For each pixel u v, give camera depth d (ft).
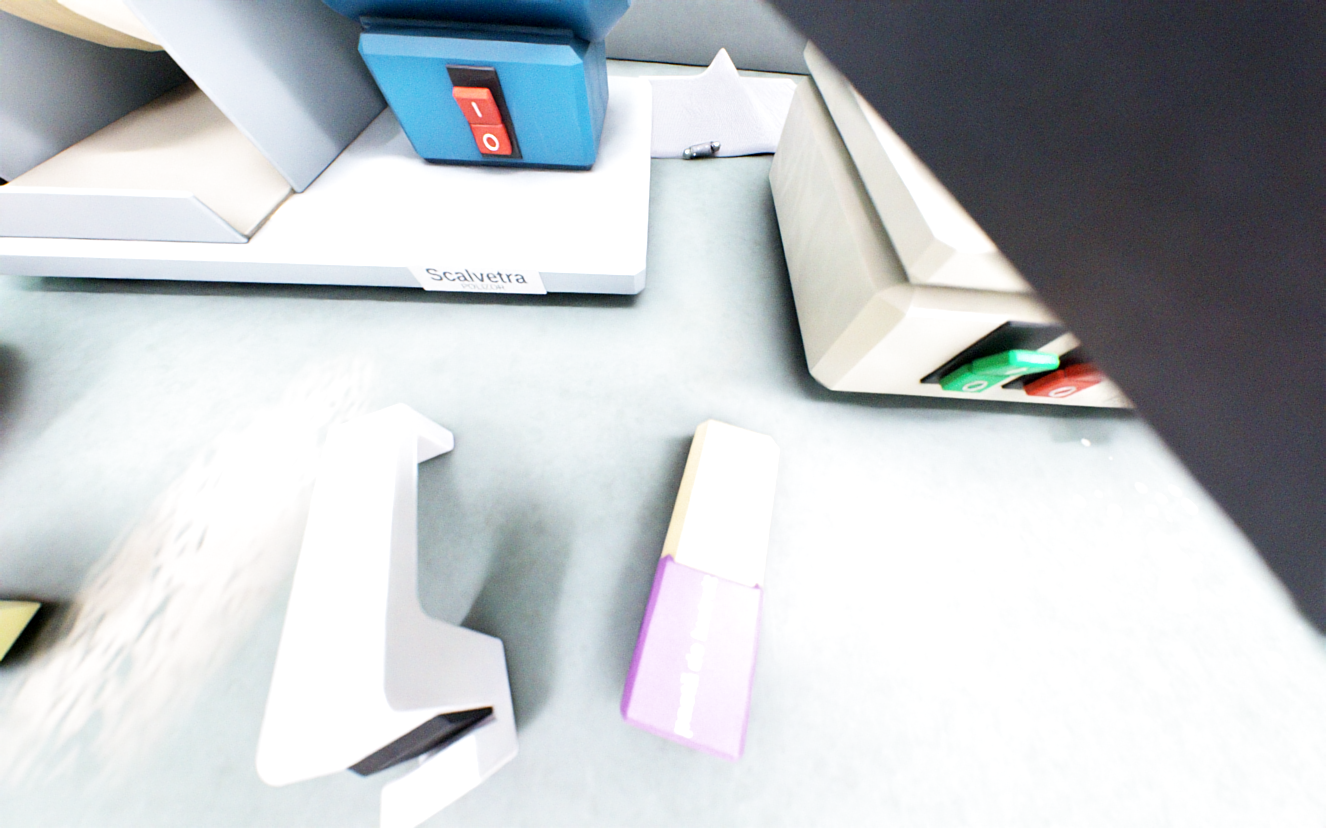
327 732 0.171
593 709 0.303
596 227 0.507
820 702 0.316
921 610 0.360
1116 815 0.284
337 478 0.274
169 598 0.322
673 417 0.461
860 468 0.439
